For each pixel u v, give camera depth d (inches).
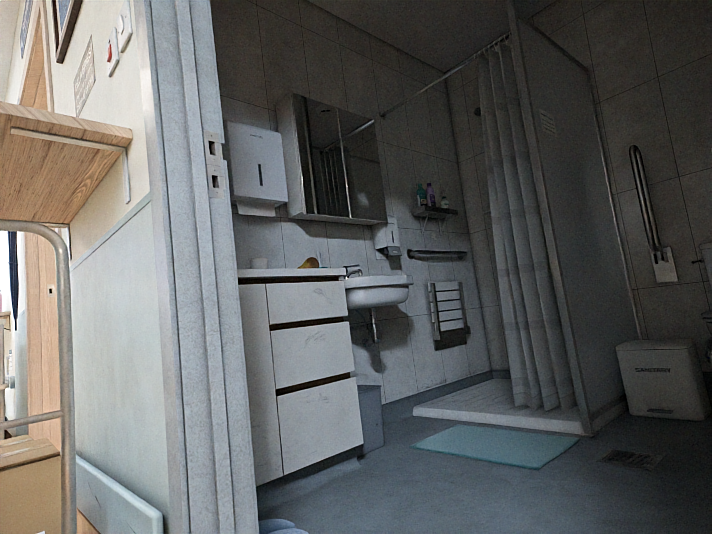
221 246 34.91
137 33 35.99
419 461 70.33
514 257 88.23
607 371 84.62
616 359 89.01
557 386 80.30
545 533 44.97
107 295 46.61
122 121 41.55
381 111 115.30
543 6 117.30
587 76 109.02
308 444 63.47
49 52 70.24
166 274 32.04
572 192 89.34
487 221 130.38
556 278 77.34
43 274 98.88
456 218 131.63
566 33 113.58
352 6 107.61
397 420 98.78
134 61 38.34
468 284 129.70
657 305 99.31
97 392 50.10
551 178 83.16
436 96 135.92
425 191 123.13
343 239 98.10
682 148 95.91
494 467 64.06
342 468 69.46
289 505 59.57
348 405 69.74
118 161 42.88
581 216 90.40
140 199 37.94
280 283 65.03
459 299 125.12
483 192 131.31
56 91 67.21
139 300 38.34
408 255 112.56
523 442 73.10
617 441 69.47
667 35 98.03
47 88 70.34
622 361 83.52
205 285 32.94
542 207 79.07
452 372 116.75
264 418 59.47
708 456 60.31
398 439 84.13
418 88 129.80
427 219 121.43
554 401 83.97
